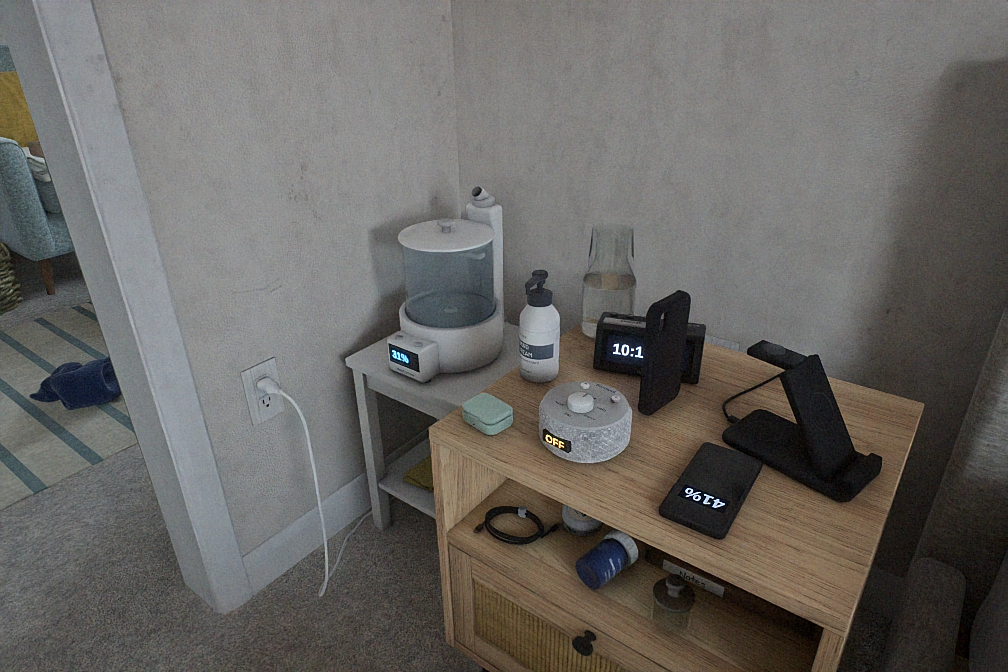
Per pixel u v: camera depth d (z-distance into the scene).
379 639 1.181
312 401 1.281
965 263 0.934
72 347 2.200
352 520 1.449
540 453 0.795
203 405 1.091
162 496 1.178
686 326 0.845
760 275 1.121
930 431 1.048
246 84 1.003
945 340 0.986
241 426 1.163
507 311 1.513
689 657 0.737
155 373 0.999
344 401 1.351
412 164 1.327
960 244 0.929
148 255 0.937
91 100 0.830
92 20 0.807
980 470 0.903
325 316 1.250
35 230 2.470
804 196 1.031
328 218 1.194
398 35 1.211
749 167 1.065
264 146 1.054
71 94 0.815
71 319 2.396
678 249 1.195
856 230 1.004
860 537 0.663
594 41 1.144
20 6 0.791
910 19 0.869
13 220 2.443
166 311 0.980
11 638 1.197
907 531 1.132
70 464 1.640
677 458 0.781
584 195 1.273
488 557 0.877
